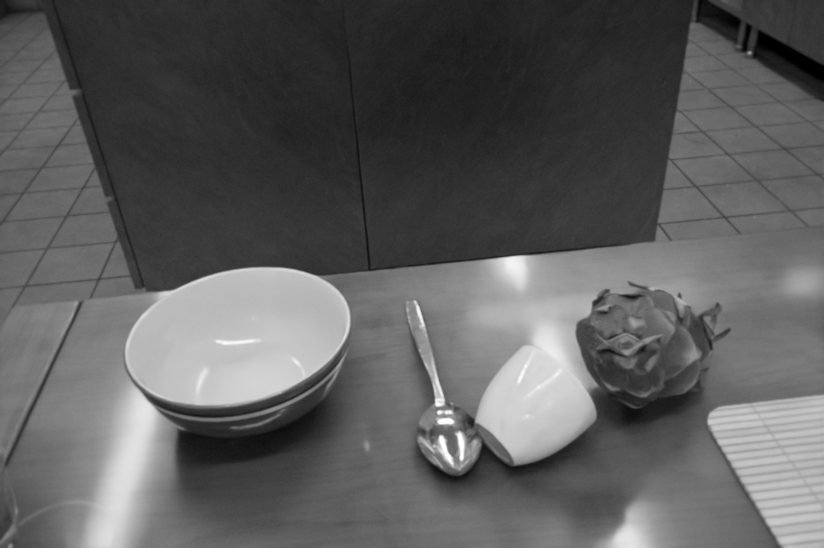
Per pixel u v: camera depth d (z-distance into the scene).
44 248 2.177
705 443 0.459
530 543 0.406
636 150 1.618
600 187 1.661
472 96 1.507
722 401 0.489
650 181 1.666
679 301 0.458
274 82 1.446
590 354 0.443
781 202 2.191
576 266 0.631
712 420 0.471
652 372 0.432
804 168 2.361
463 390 0.510
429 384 0.516
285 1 1.364
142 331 0.491
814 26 2.709
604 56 1.489
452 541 0.409
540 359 0.435
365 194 1.607
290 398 0.434
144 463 0.468
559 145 1.591
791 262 0.620
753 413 0.475
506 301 0.594
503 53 1.463
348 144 1.537
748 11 3.137
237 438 0.453
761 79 3.036
